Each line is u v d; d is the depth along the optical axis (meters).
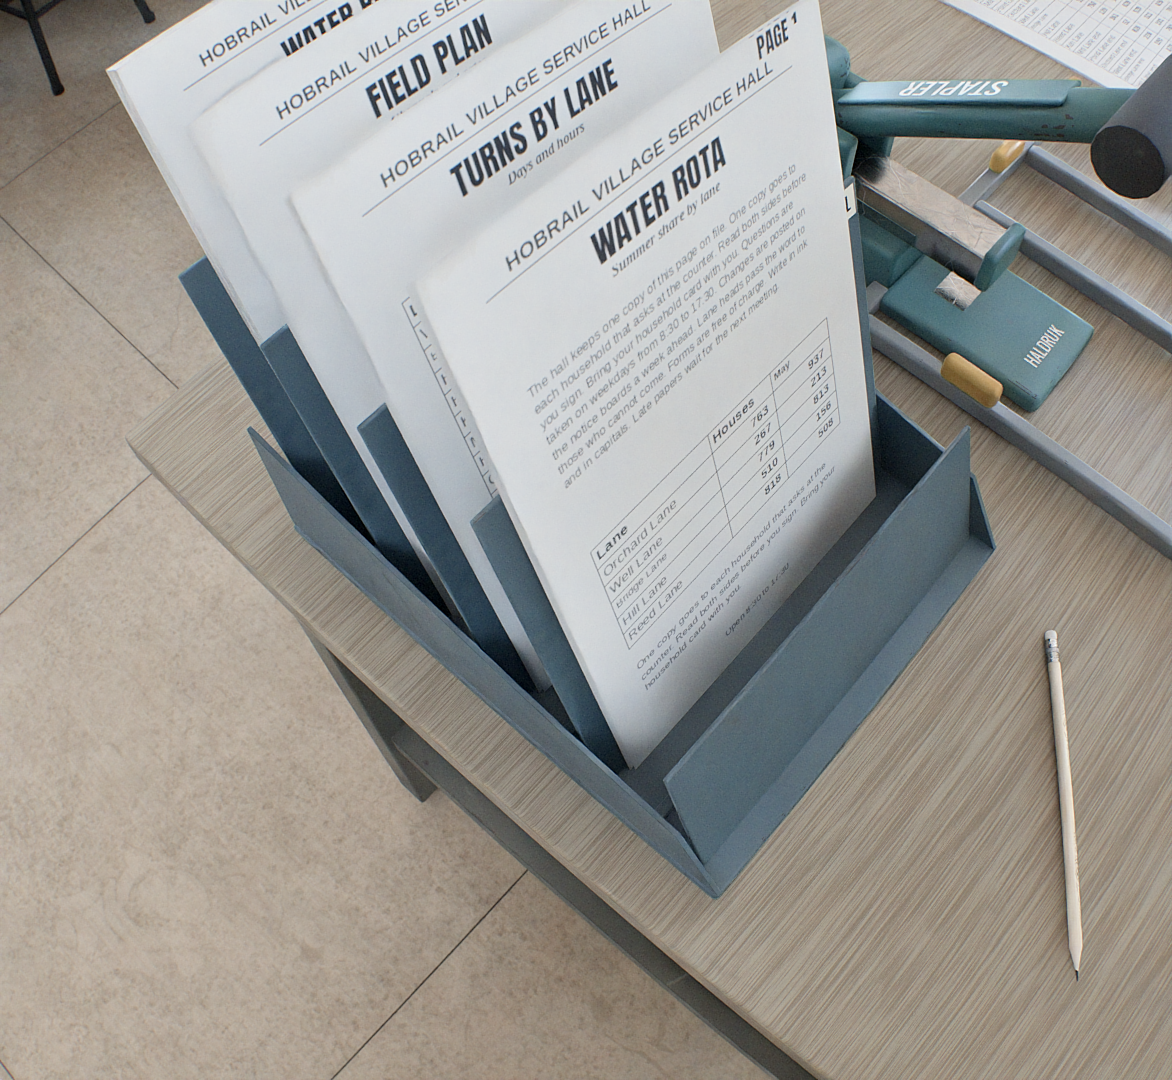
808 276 0.474
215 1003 1.182
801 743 0.546
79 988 1.178
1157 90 0.468
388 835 1.284
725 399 0.467
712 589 0.526
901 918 0.518
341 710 1.354
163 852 1.261
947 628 0.589
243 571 1.437
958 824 0.539
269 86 0.368
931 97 0.566
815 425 0.534
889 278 0.670
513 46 0.372
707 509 0.493
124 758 1.313
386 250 0.374
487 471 0.462
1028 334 0.661
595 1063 1.172
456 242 0.396
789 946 0.511
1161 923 0.516
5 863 1.241
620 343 0.400
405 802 1.303
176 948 1.209
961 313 0.667
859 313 0.526
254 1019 1.177
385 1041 1.174
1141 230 0.721
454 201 0.387
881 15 0.839
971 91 0.553
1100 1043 0.488
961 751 0.557
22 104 1.896
